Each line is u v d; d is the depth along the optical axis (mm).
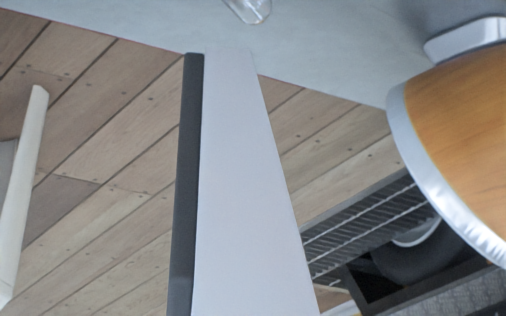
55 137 3031
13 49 2623
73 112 2899
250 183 111
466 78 484
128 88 2776
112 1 507
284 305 100
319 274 3901
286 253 105
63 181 3285
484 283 3318
